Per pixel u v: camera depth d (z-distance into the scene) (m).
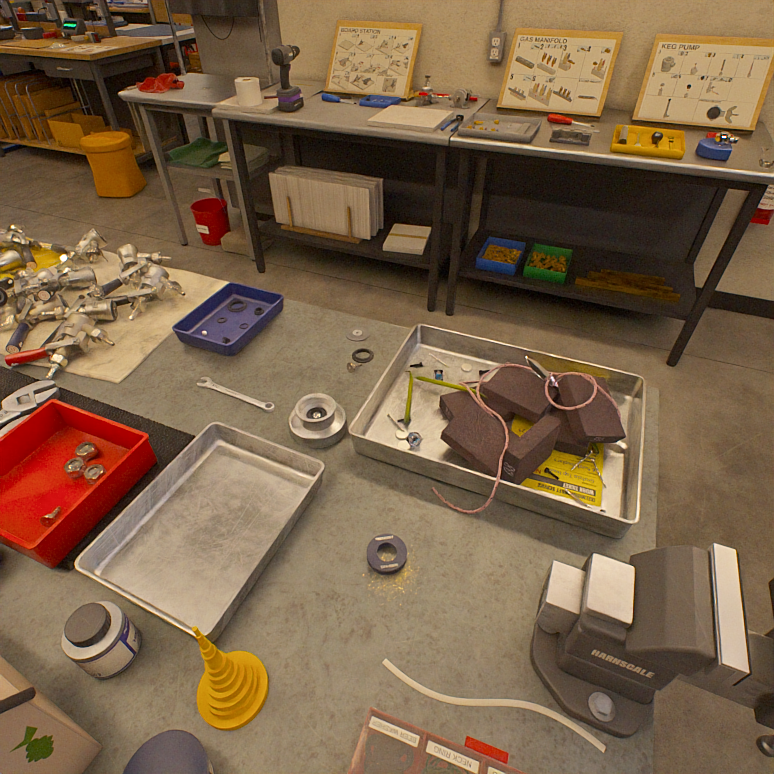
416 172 2.824
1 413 0.802
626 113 2.252
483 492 0.694
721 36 2.016
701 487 1.818
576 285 2.394
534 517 0.675
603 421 0.725
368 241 2.760
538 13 2.202
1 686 0.385
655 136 1.887
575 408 0.719
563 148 1.894
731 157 1.800
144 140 2.942
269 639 0.561
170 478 0.702
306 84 2.704
